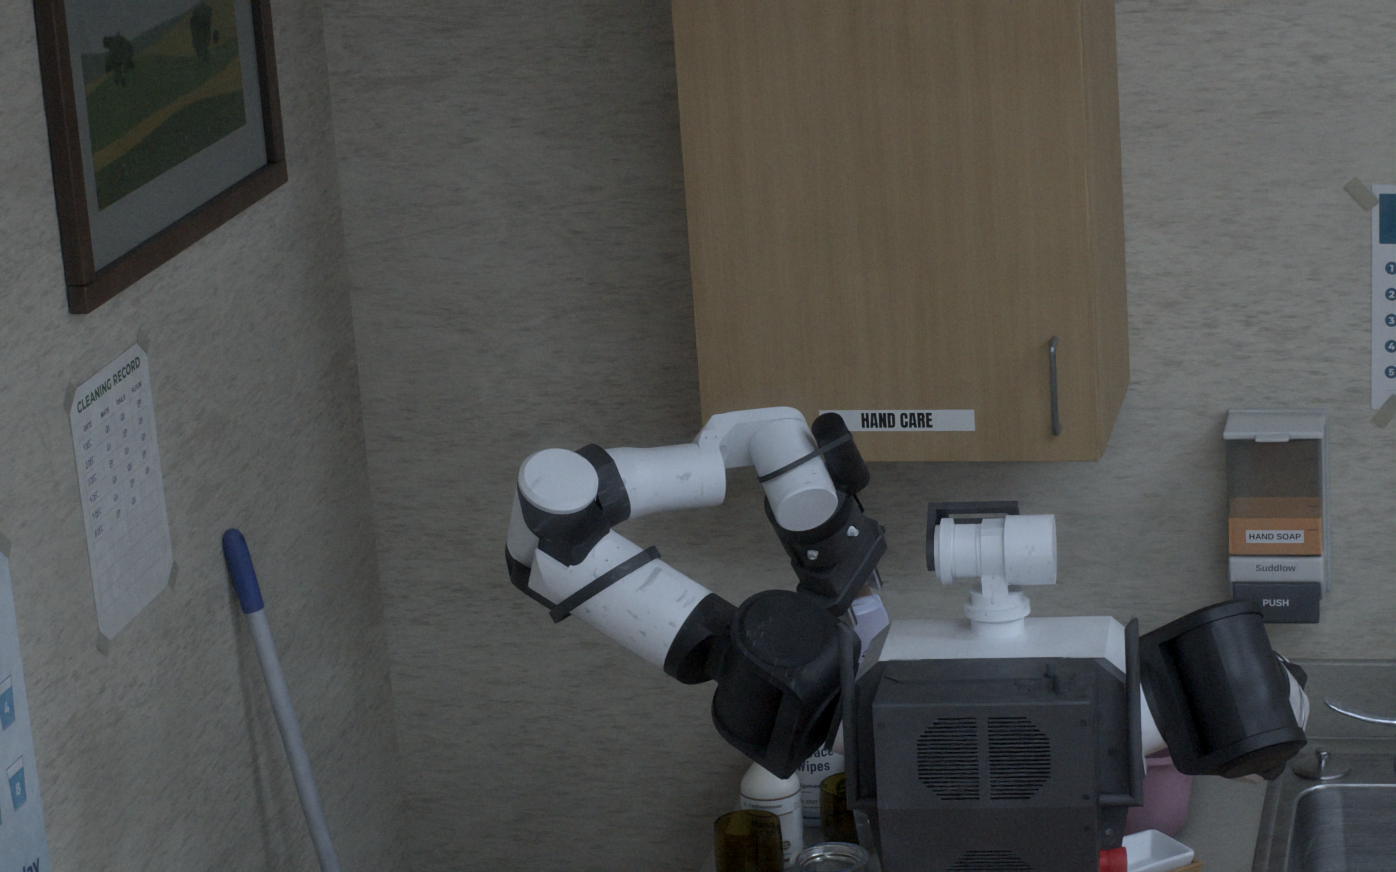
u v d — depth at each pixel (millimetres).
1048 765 3060
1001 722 3367
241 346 3991
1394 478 4143
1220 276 4115
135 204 3655
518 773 4519
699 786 4468
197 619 3855
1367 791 4085
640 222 4253
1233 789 4107
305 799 4004
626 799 4497
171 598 3780
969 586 4304
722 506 4343
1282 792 4081
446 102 4261
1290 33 4008
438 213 4307
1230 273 4111
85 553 3549
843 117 3816
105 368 3598
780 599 3227
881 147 3817
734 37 3815
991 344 3858
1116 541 4244
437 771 4545
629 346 4306
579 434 4356
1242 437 4066
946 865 3116
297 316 4176
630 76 4199
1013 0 3735
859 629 3663
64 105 3439
